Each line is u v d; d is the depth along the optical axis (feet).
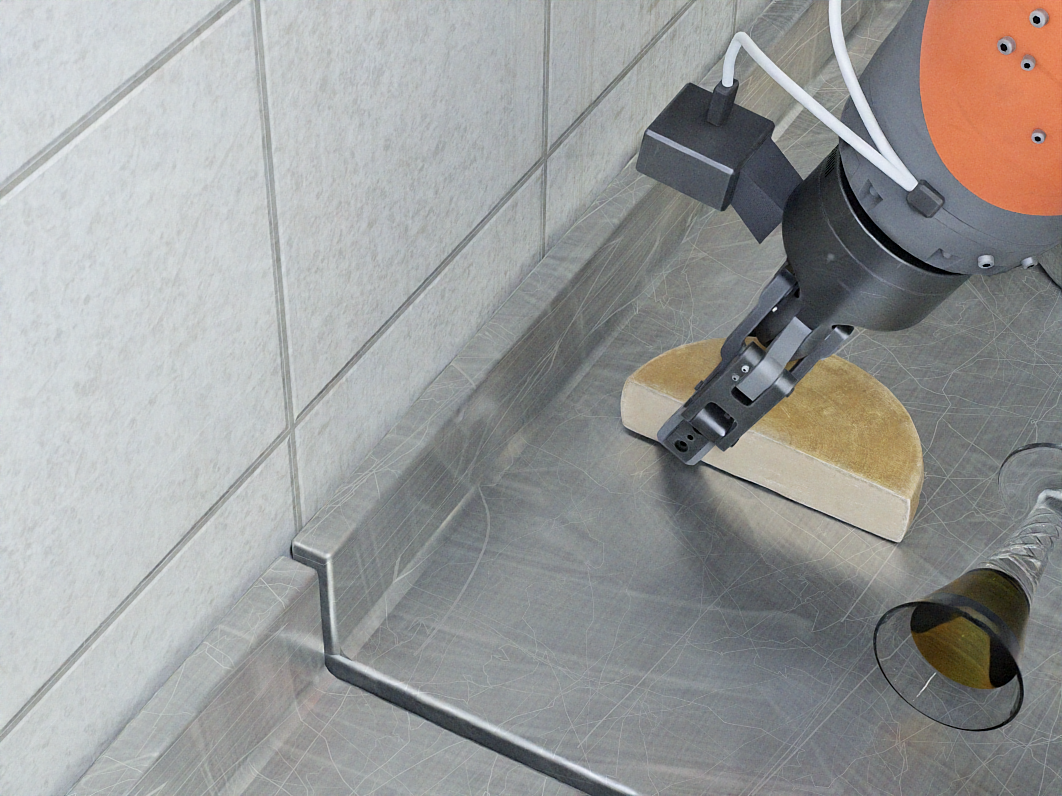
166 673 2.768
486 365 3.125
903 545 3.153
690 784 2.844
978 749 2.891
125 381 2.440
